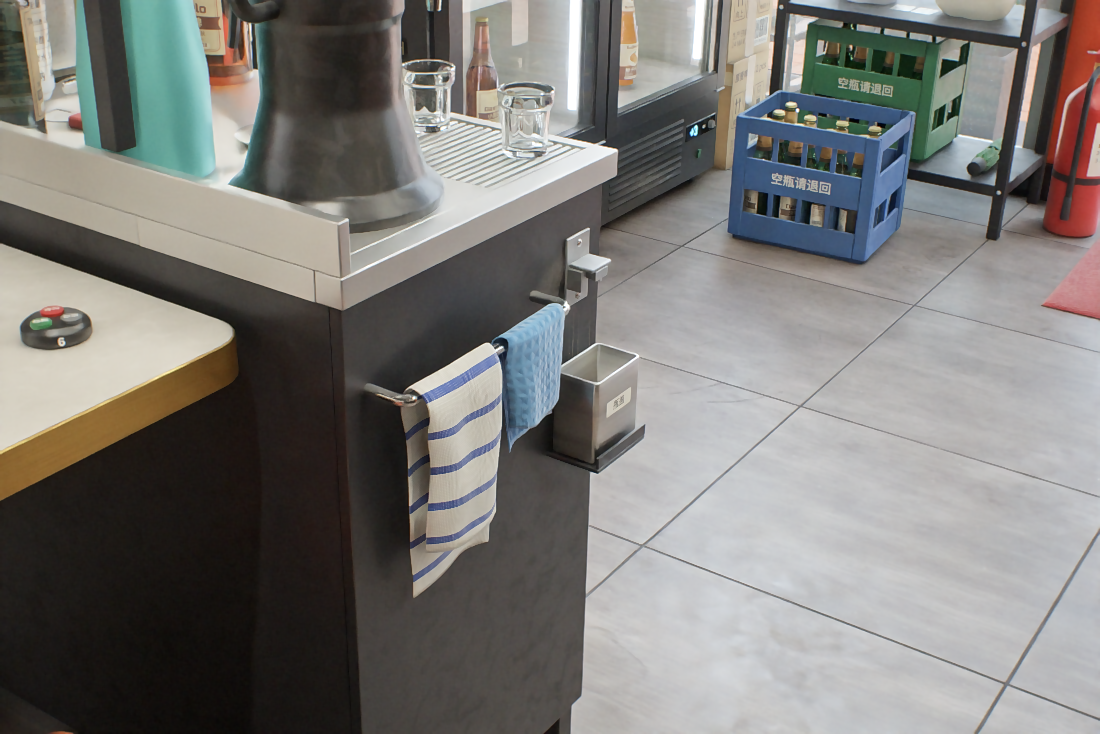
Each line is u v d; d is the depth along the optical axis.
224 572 1.450
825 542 2.331
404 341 1.298
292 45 1.245
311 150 1.274
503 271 1.406
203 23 1.669
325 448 1.287
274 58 1.261
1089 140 3.489
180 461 1.423
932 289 3.290
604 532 2.346
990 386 2.849
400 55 1.307
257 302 1.266
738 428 2.672
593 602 2.169
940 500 2.455
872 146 3.274
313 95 1.261
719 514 2.401
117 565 1.562
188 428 1.395
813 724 1.929
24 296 1.316
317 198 1.282
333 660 1.399
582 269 1.493
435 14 2.779
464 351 1.386
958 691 1.998
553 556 1.661
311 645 1.411
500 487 1.515
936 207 3.787
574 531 1.689
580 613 1.764
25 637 1.744
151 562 1.521
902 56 3.855
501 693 1.645
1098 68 3.450
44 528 1.622
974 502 2.451
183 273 1.311
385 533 1.356
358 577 1.338
